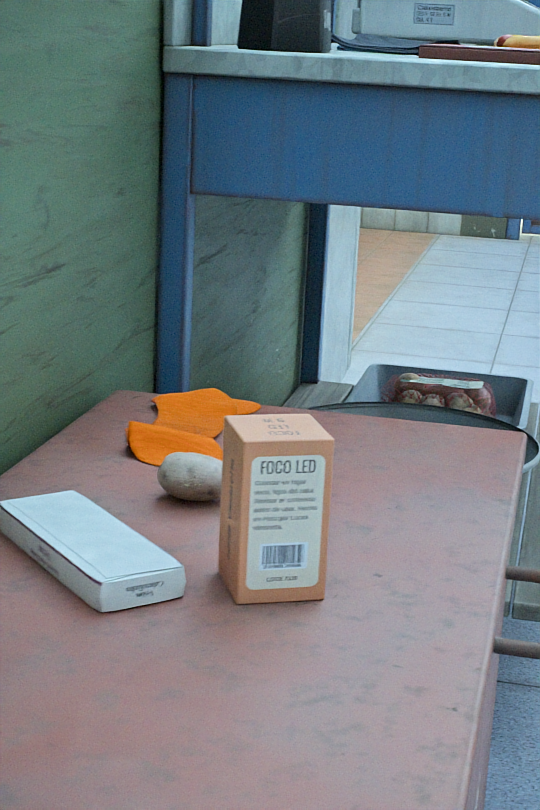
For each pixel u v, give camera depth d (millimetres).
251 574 972
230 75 1610
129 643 909
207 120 1642
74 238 1412
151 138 1630
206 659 892
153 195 1661
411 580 1036
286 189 1643
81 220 1427
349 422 1439
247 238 2167
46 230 1335
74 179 1395
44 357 1364
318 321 2670
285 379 2590
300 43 1629
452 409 2158
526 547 1899
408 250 5815
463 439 1400
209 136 1646
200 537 1100
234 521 976
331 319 3221
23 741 781
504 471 1305
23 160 1262
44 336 1358
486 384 2363
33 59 1260
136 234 1612
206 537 1100
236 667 883
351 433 1400
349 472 1278
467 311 4617
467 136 1584
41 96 1288
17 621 932
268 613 966
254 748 786
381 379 2581
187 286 1701
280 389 2553
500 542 1123
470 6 2028
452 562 1075
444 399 2322
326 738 801
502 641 962
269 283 2362
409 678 880
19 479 1213
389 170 1612
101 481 1219
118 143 1516
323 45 1643
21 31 1227
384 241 6024
